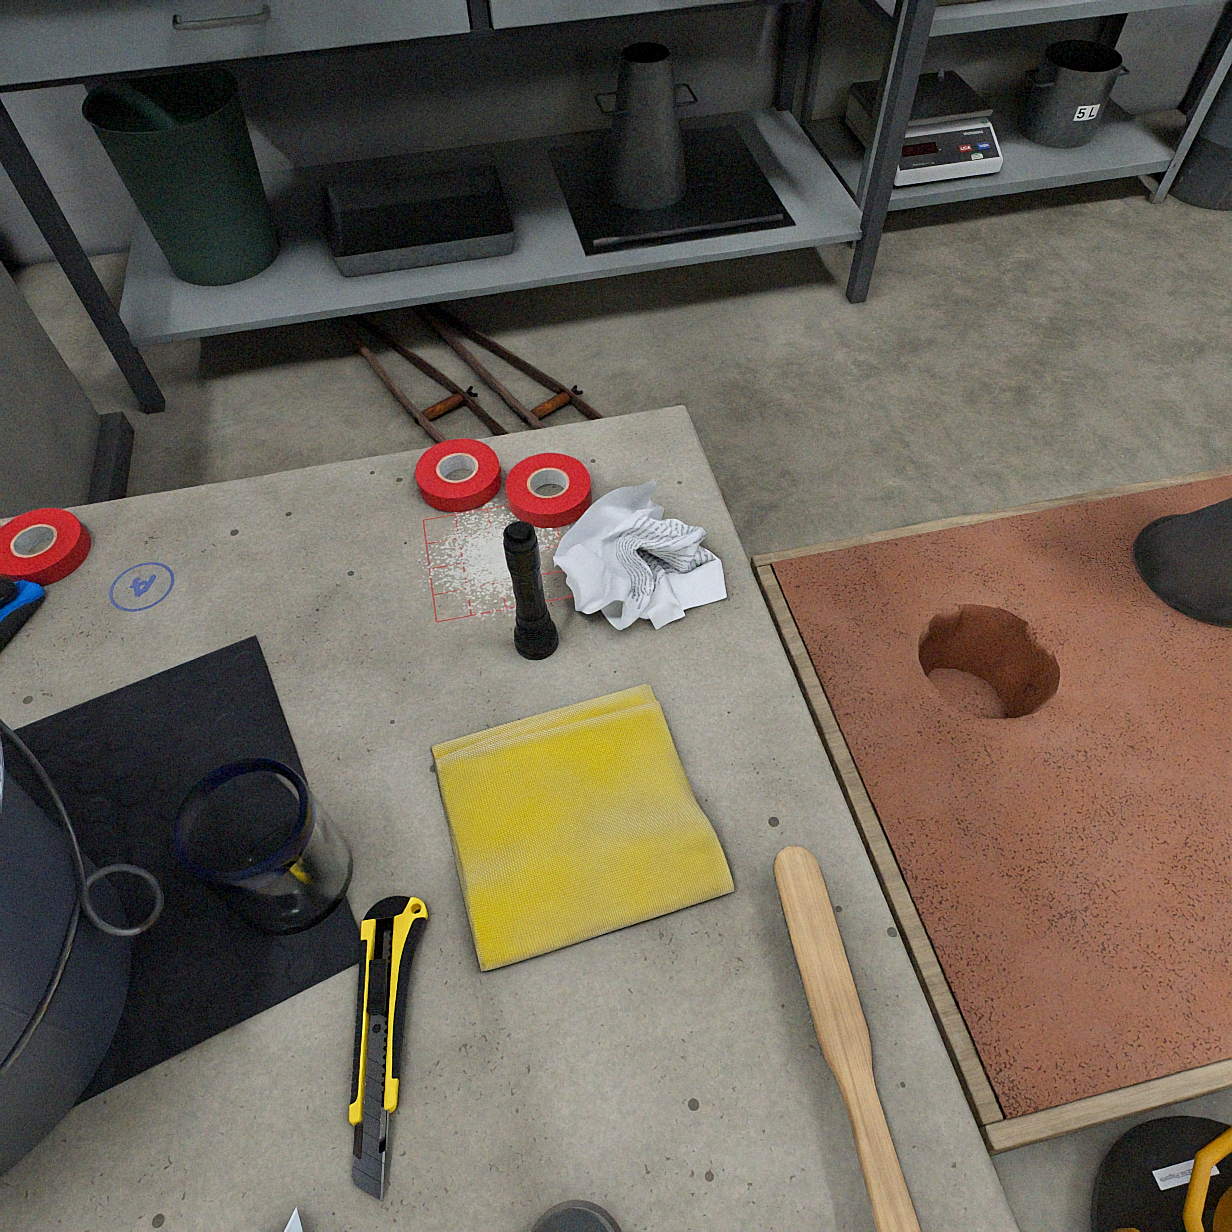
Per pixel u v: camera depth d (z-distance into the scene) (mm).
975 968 846
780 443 1910
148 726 703
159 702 716
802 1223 508
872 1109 509
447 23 1525
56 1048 508
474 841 638
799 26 2243
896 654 1056
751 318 2166
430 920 612
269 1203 518
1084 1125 772
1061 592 1105
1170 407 1955
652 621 743
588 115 2370
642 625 755
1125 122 2456
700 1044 564
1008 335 2111
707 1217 510
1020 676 1123
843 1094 519
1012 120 2474
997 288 2220
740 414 1966
